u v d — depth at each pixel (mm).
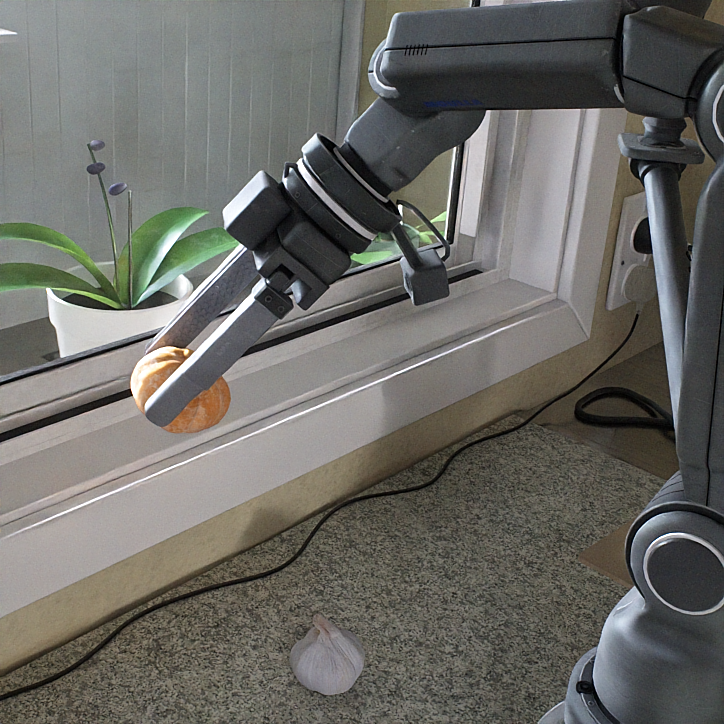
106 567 791
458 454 1096
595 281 1199
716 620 572
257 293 632
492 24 554
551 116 1121
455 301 1134
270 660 802
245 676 785
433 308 1112
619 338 1333
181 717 744
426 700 776
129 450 816
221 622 837
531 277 1187
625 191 1225
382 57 610
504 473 1069
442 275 690
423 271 687
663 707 593
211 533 892
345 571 907
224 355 647
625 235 1237
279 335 1004
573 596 898
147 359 689
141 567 845
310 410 908
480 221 1184
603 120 1102
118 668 783
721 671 579
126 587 840
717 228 511
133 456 809
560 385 1259
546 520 999
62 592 792
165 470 806
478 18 559
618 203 1222
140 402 681
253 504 920
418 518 986
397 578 903
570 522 999
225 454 845
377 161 633
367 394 956
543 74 540
